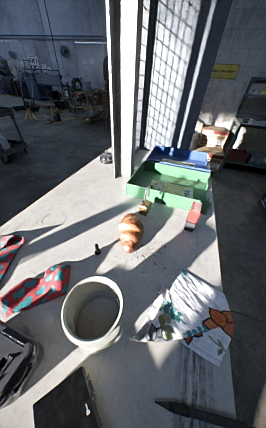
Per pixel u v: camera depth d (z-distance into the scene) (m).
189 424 0.213
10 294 0.308
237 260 1.606
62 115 6.672
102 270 0.375
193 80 0.748
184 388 0.238
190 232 0.485
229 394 0.235
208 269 0.392
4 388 0.193
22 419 0.209
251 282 1.434
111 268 0.380
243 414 0.856
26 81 9.175
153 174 0.760
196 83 0.751
